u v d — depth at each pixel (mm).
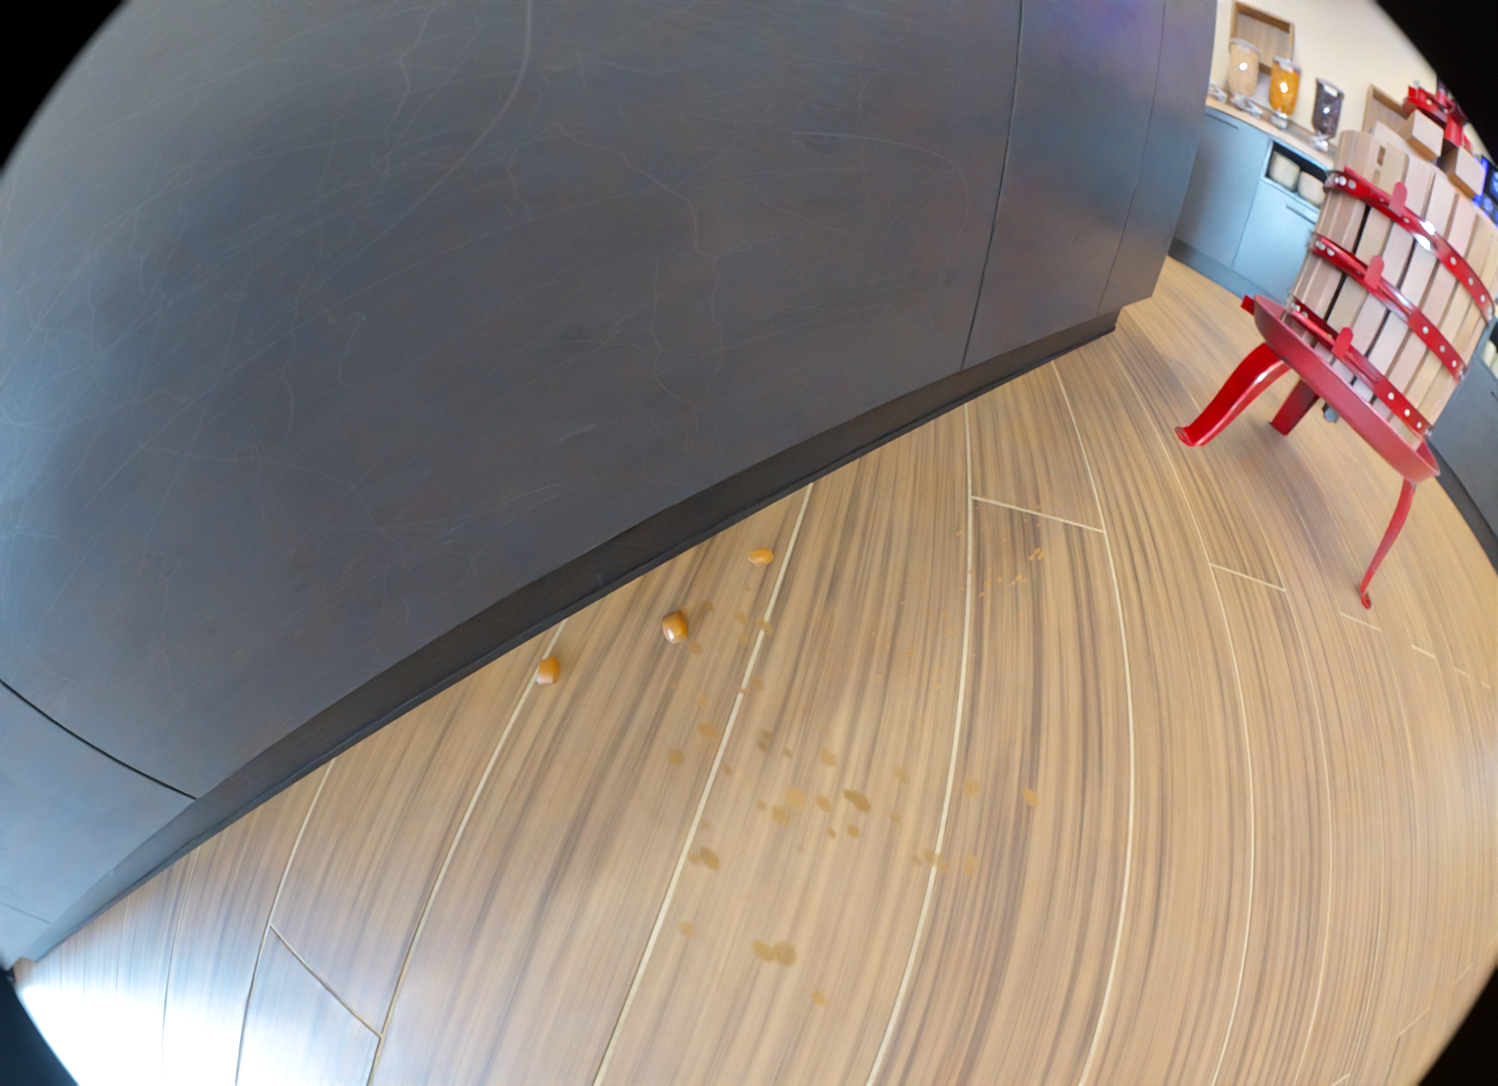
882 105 162
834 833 265
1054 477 448
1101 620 343
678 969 217
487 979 203
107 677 85
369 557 179
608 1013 197
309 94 51
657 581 387
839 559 393
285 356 105
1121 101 216
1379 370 183
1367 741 207
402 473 168
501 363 167
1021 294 350
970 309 324
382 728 308
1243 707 275
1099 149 255
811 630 355
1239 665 299
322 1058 126
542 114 105
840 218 206
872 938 225
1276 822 205
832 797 281
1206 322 865
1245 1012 114
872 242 228
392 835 257
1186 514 414
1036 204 273
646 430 237
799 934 230
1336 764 210
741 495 402
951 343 341
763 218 185
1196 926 180
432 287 129
